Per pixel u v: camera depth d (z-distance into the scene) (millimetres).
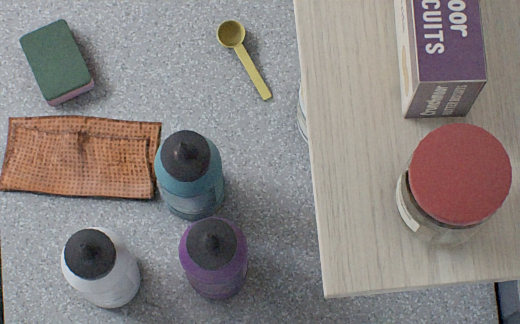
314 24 1025
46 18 1506
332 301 1416
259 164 1458
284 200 1447
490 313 1411
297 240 1434
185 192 1293
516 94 1010
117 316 1411
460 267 972
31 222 1440
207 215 1426
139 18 1506
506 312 1388
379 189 989
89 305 1415
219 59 1492
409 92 955
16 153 1458
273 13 1507
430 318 1410
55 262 1428
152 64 1490
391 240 978
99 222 1440
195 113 1474
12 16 1507
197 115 1474
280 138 1466
